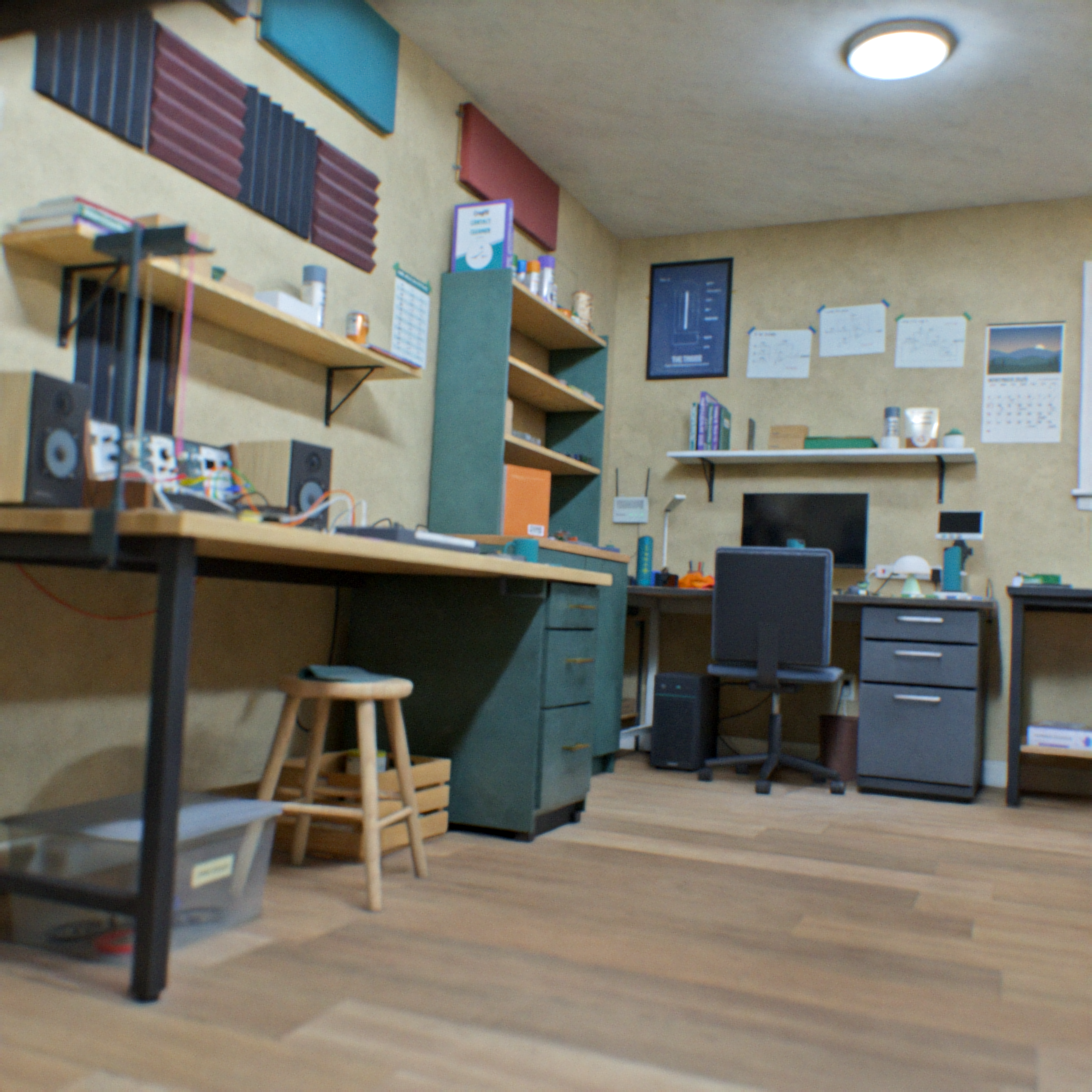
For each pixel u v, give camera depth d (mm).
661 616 5190
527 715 2988
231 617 2858
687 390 5213
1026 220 4666
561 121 4138
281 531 1883
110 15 253
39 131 2274
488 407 3680
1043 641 4533
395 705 2498
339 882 2457
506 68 3754
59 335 2328
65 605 2317
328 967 1886
